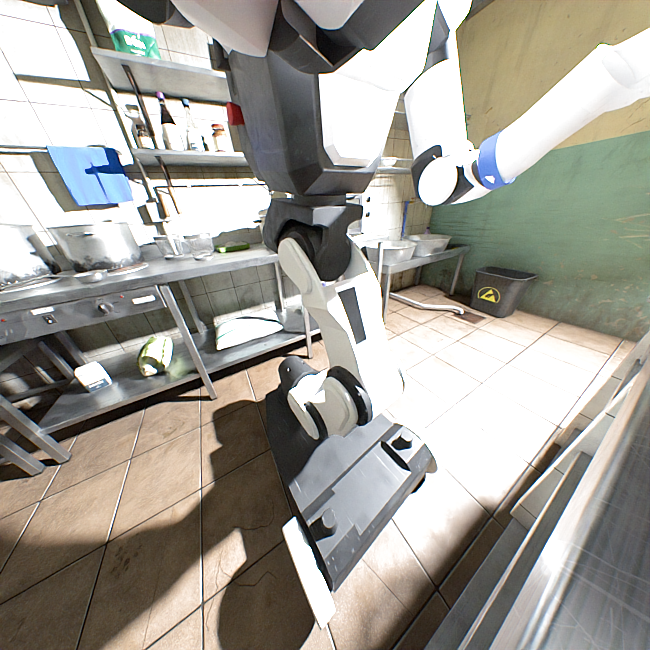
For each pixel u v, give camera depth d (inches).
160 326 54.25
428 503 27.70
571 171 53.96
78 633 20.85
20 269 29.25
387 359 17.43
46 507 30.70
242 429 39.52
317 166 11.45
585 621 2.43
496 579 18.90
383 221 77.60
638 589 2.59
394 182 73.19
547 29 51.20
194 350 39.93
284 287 67.81
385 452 27.20
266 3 4.32
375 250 65.46
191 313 54.75
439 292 90.95
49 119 34.20
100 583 23.68
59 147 34.38
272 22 4.59
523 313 69.52
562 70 50.95
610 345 52.29
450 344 57.74
